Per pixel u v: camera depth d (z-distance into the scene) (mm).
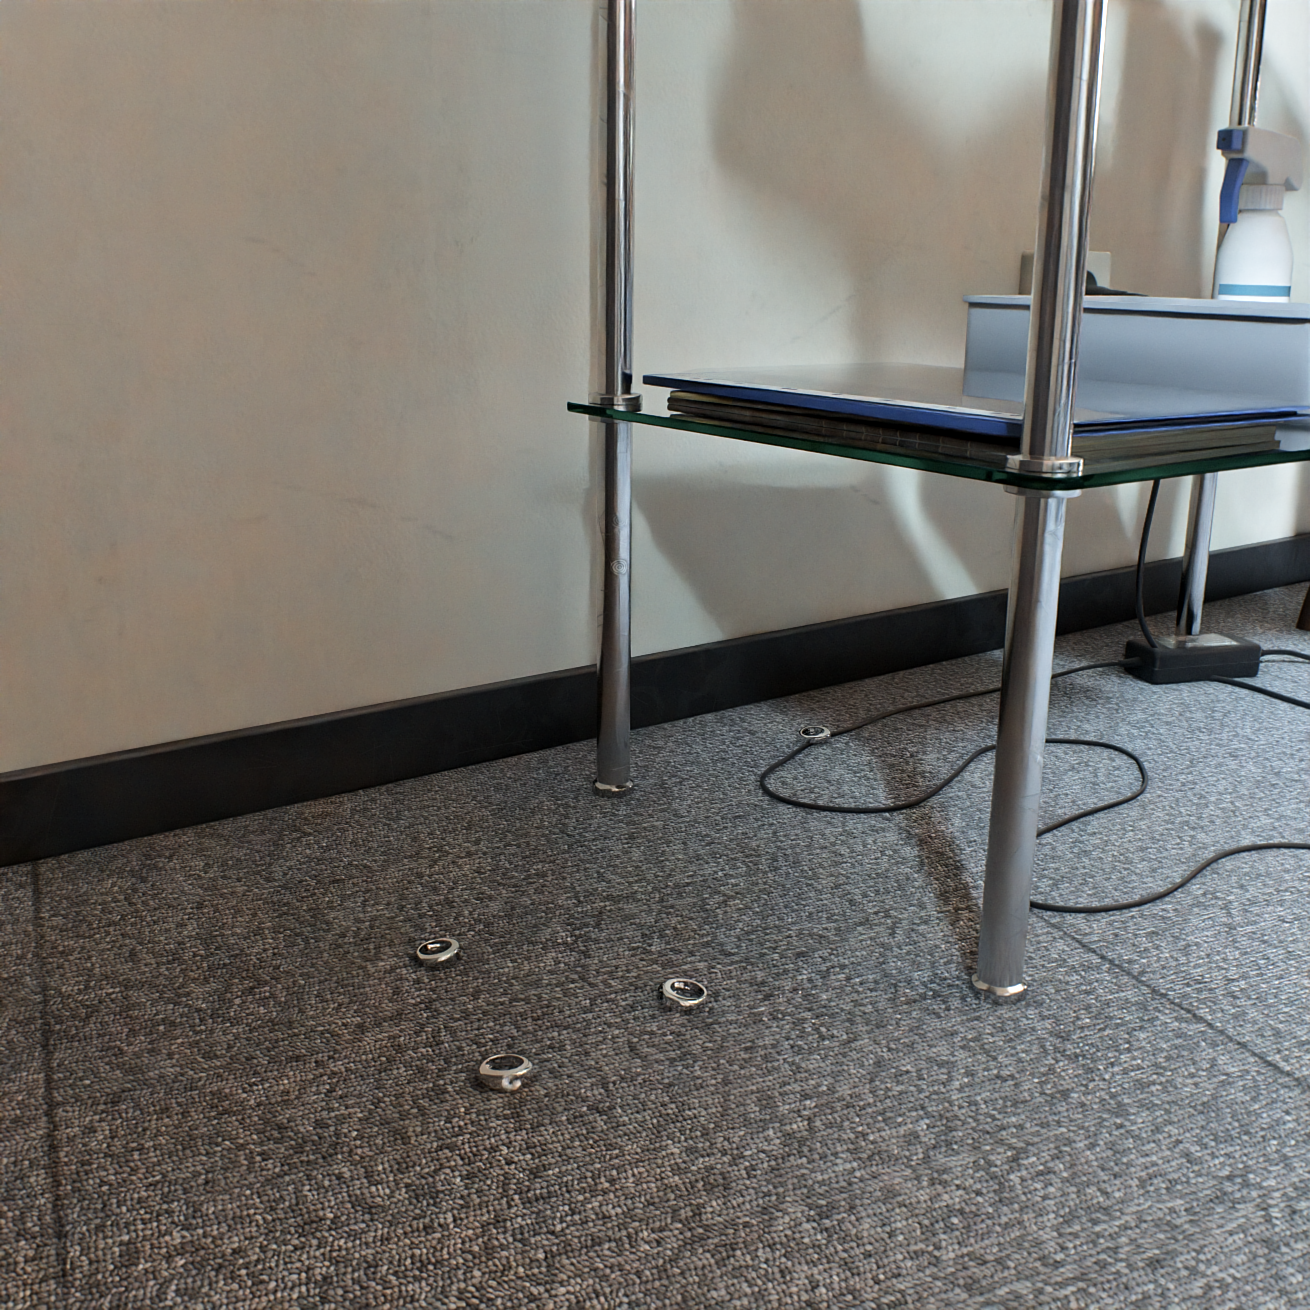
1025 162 1194
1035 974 704
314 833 866
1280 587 1574
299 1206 523
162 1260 493
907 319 1153
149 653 843
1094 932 750
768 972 704
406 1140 565
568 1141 566
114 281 783
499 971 702
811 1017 662
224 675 874
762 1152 560
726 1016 662
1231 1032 651
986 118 1155
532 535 985
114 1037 635
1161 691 1179
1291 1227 516
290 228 836
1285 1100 597
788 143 1040
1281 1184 541
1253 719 1109
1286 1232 514
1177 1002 678
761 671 1127
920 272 1150
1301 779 978
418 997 675
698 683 1091
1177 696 1166
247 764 884
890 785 959
